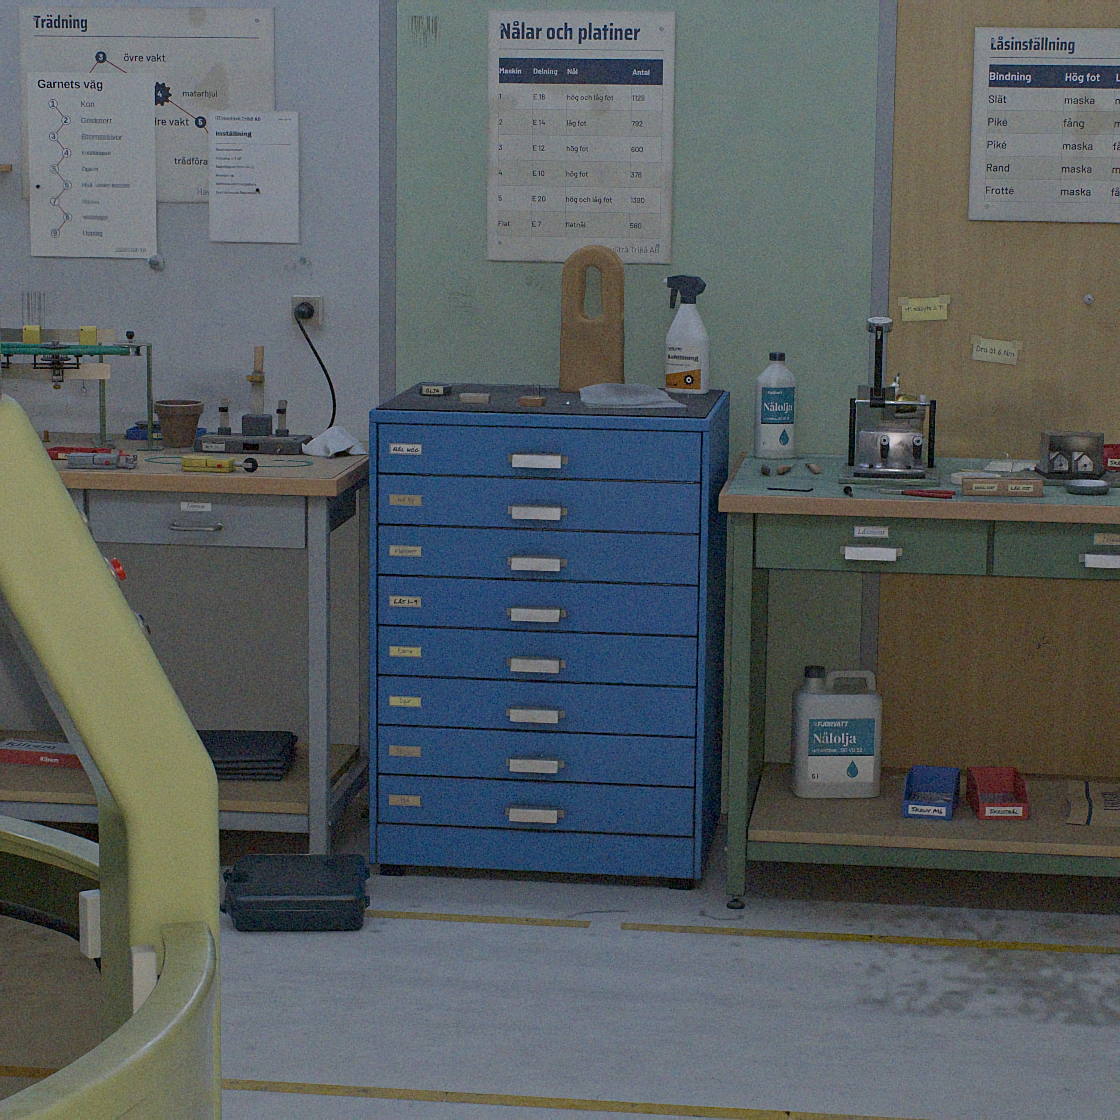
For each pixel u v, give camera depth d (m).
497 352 6.471
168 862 2.513
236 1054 5.005
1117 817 5.999
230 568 6.640
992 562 5.746
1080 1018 5.250
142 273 6.551
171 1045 2.226
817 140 6.297
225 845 6.367
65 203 6.538
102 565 2.453
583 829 6.045
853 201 6.309
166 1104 2.233
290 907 5.710
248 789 6.184
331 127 6.437
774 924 5.815
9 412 2.398
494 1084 4.870
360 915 5.731
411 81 6.395
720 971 5.504
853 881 6.136
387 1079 4.889
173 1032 2.234
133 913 2.516
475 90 6.380
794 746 6.178
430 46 6.377
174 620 6.679
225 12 6.418
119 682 2.470
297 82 6.430
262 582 6.635
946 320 6.325
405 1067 4.949
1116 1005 5.327
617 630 5.964
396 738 6.067
